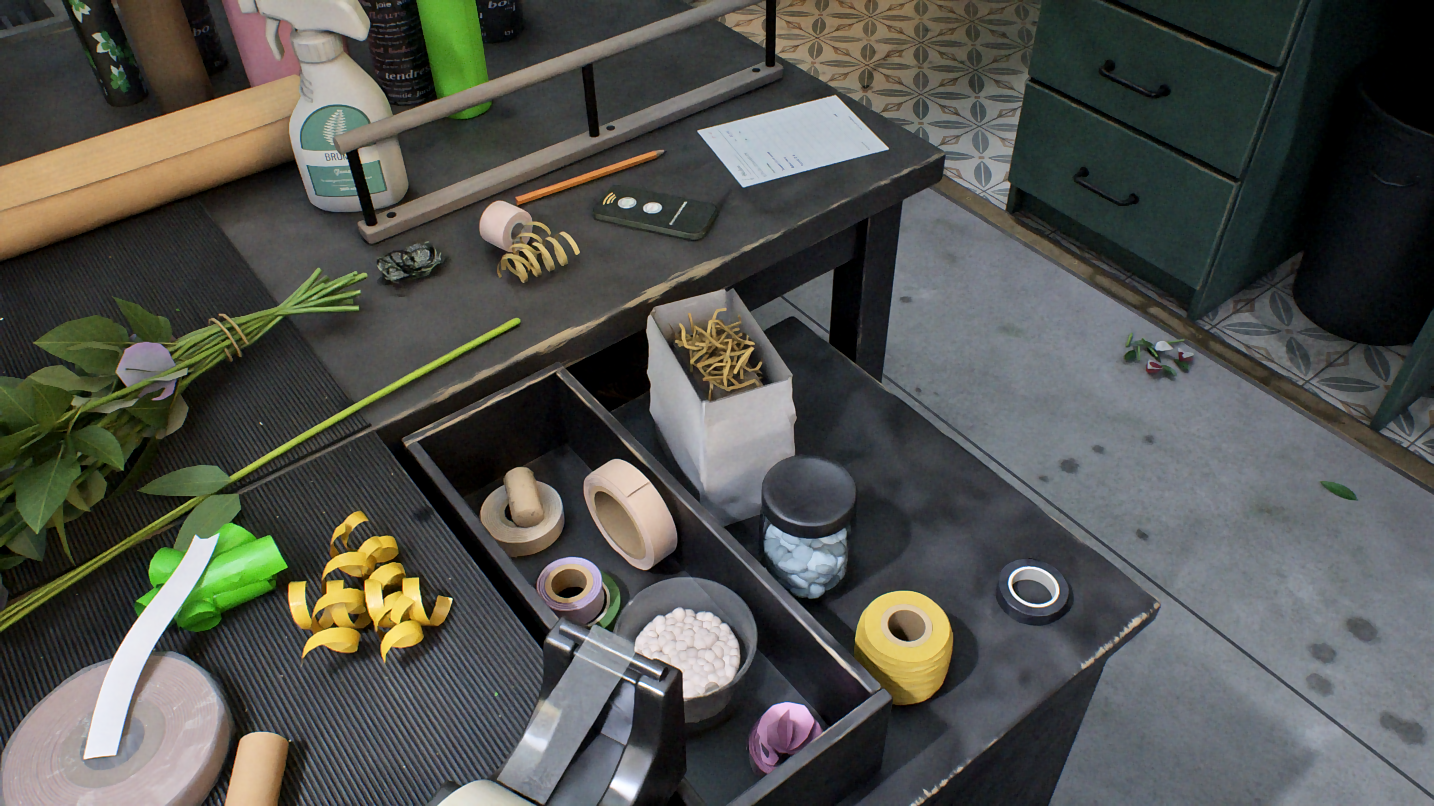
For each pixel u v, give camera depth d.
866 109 1.083
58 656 0.649
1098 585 0.784
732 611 0.749
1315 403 2.018
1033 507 0.836
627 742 0.534
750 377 0.786
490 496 0.822
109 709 0.591
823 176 1.000
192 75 1.056
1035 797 0.920
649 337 0.818
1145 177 2.103
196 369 0.796
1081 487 1.886
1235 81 1.871
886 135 1.048
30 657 0.648
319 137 0.916
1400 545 1.787
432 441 0.790
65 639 0.657
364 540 0.707
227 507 0.720
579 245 0.932
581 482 0.851
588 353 0.876
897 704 0.719
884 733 0.652
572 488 0.847
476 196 0.974
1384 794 1.489
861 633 0.706
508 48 1.187
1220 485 1.884
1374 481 1.885
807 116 1.073
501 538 0.793
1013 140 2.679
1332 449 1.939
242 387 0.811
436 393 0.806
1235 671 1.627
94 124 1.088
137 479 0.747
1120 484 1.890
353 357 0.836
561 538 0.812
